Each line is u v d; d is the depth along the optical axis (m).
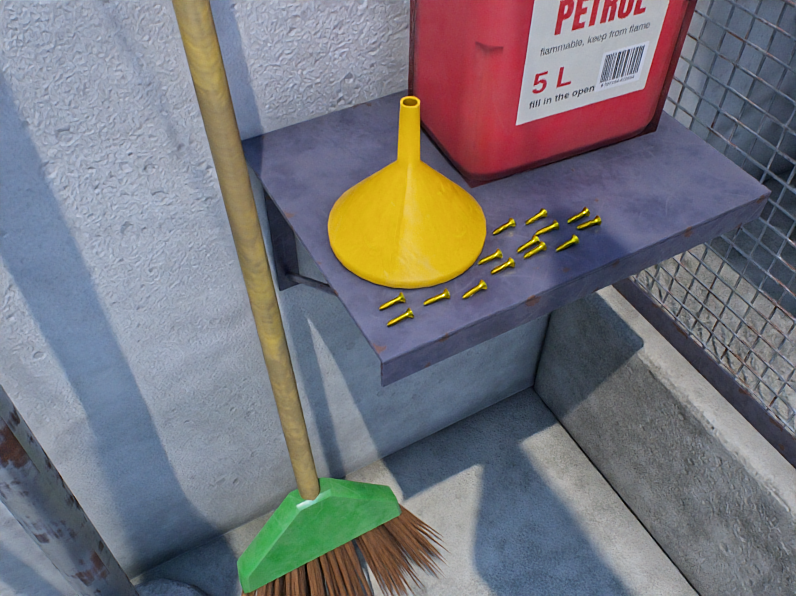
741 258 1.075
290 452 0.762
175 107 0.610
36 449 0.614
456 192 0.563
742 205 0.611
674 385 0.937
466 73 0.557
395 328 0.523
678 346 0.959
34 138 0.570
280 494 1.118
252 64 0.618
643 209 0.605
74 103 0.567
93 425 0.816
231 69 0.612
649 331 0.986
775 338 0.980
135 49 0.562
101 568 0.760
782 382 0.934
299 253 0.794
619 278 0.591
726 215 0.609
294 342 0.891
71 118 0.573
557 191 0.619
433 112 0.629
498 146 0.593
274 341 0.661
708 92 0.966
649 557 1.096
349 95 0.688
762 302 1.020
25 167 0.582
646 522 1.106
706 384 0.931
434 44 0.587
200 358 0.829
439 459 1.199
